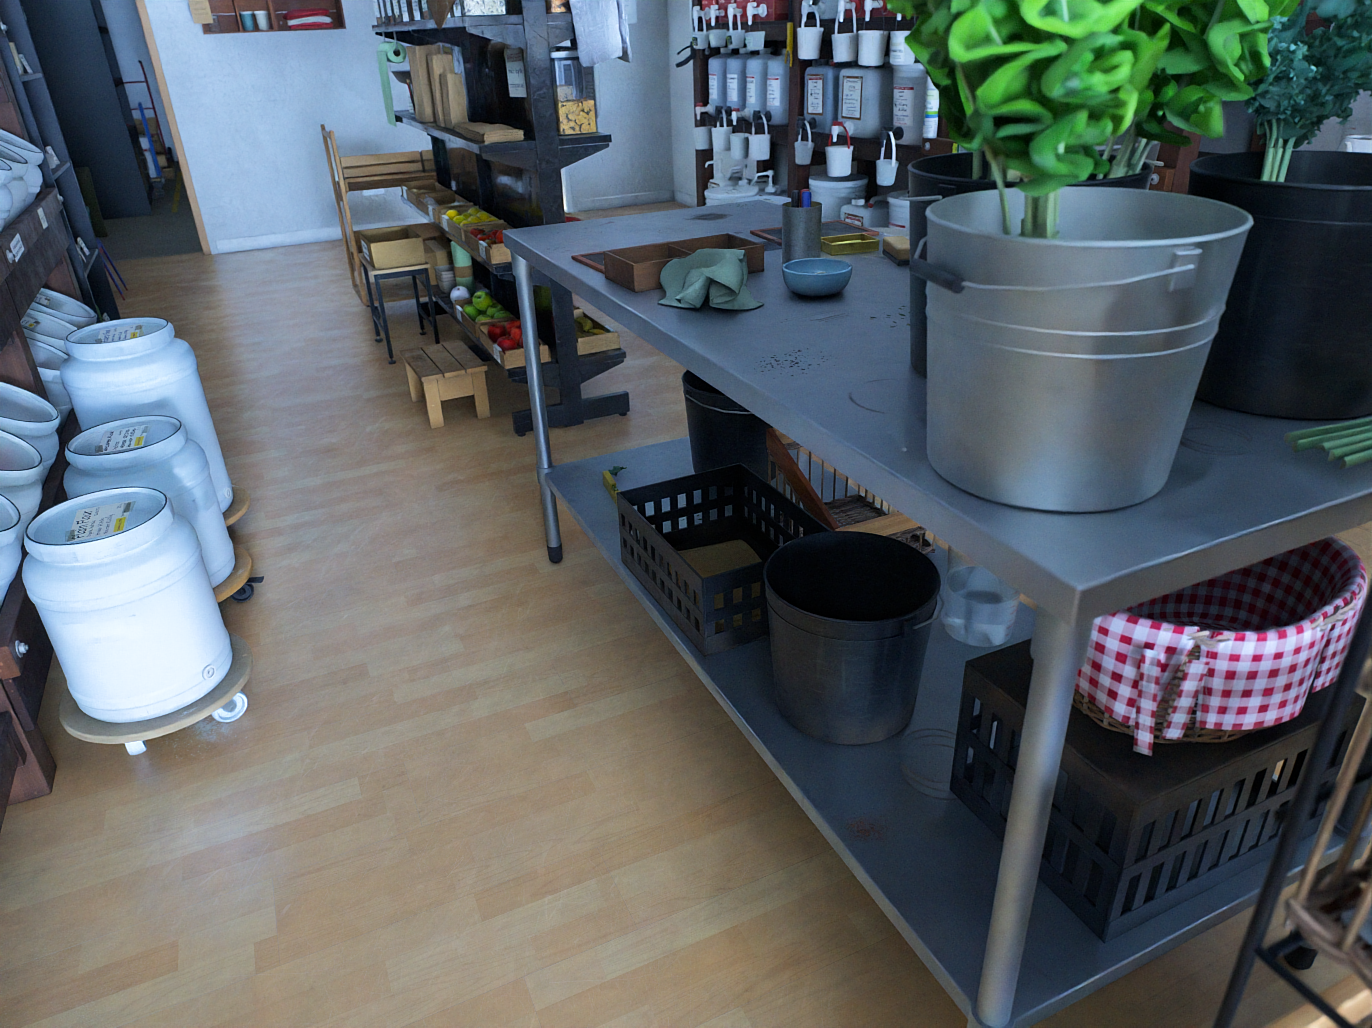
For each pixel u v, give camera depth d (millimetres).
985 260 806
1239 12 928
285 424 3620
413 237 4244
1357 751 510
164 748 1984
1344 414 1047
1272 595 1283
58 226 3250
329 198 6729
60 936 1574
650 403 3679
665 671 2157
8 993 1483
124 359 2435
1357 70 1035
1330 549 1205
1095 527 857
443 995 1452
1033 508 887
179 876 1678
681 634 1801
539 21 2886
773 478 2383
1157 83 1009
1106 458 848
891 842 1331
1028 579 822
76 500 1900
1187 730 1131
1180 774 1100
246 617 2422
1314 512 873
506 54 3212
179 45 6003
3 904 1637
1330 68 1060
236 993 1468
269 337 4681
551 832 1738
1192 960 1459
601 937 1534
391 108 4175
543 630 2321
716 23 5455
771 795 1801
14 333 2449
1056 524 865
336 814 1798
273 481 3159
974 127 712
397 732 2002
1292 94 1088
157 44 5954
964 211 971
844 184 4782
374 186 4801
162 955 1534
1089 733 1167
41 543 1727
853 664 1417
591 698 2080
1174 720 1068
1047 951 1169
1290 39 1089
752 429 2271
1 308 2293
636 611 2381
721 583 1676
